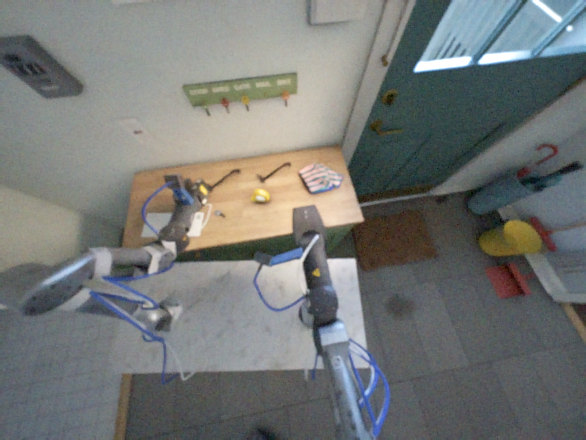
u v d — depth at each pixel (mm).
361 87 685
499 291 1526
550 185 1205
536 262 1576
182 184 559
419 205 1810
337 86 682
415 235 1692
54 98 566
